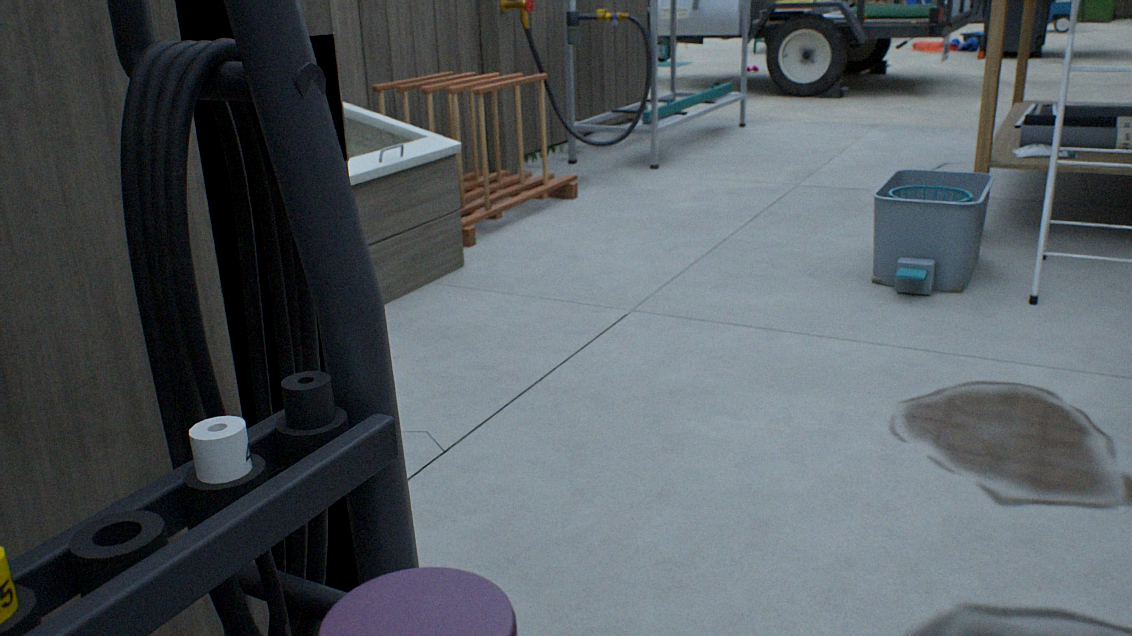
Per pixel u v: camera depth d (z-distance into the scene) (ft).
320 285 1.117
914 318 7.616
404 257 8.541
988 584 4.351
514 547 4.764
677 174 13.275
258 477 0.991
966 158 13.638
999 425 5.825
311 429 1.084
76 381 1.546
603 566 4.586
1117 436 5.641
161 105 1.085
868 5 21.314
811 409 6.124
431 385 6.693
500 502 5.175
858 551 4.630
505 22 12.816
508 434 5.938
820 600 4.284
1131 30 34.969
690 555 4.647
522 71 13.983
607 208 11.512
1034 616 4.129
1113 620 4.087
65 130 1.474
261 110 1.077
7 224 1.412
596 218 11.064
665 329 7.576
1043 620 4.103
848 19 19.418
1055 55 27.212
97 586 0.865
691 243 9.919
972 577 4.405
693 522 4.923
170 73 1.094
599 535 4.839
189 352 1.129
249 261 1.324
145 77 1.115
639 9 17.284
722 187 12.392
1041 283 8.322
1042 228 7.777
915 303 7.949
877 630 4.078
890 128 16.310
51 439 1.520
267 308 1.900
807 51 20.241
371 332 1.142
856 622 4.132
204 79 1.099
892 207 8.129
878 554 4.601
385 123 9.157
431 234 8.860
